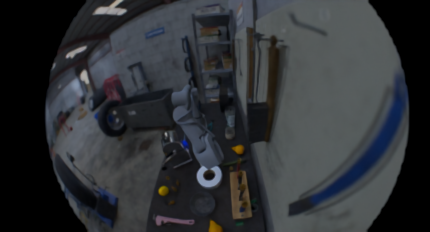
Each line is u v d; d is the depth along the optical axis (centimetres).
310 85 15.3
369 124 5.2
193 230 37.7
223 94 110.1
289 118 23.5
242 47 68.3
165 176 65.3
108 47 750.2
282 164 27.1
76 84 711.9
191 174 67.7
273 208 30.2
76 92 745.9
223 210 48.2
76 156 117.8
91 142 185.9
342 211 5.5
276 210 27.5
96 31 353.3
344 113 9.1
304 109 17.8
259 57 34.1
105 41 679.0
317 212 10.5
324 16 7.5
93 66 807.9
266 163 40.9
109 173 126.1
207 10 97.4
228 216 45.2
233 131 89.3
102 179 108.9
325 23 8.0
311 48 12.9
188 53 195.7
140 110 193.2
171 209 46.8
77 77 703.1
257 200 51.5
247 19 56.4
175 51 192.5
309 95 16.0
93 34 348.4
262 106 30.2
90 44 473.6
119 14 414.5
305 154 17.5
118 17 455.5
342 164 8.7
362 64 5.0
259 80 43.1
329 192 7.5
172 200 51.7
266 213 46.9
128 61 185.5
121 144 193.8
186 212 46.4
